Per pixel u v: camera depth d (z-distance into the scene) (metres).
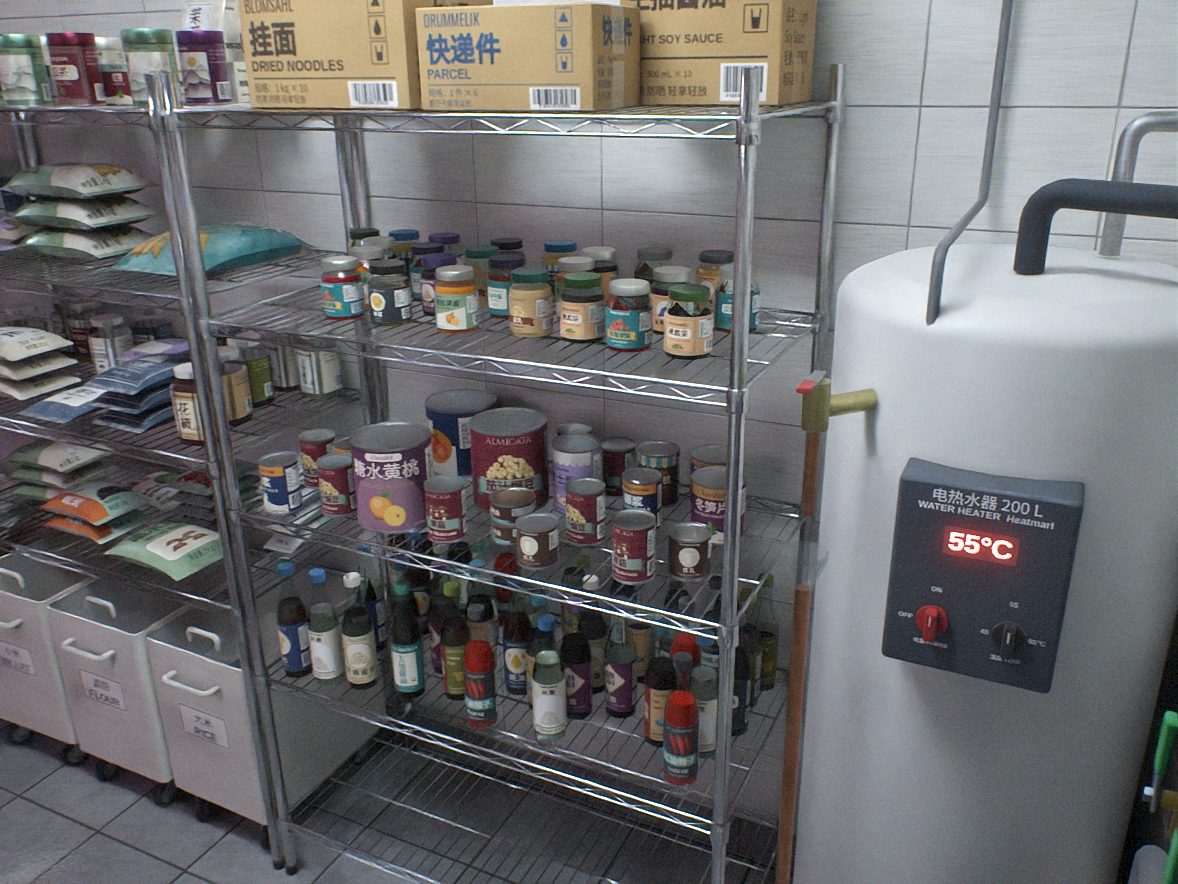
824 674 1.629
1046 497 1.225
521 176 2.072
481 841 2.465
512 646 2.043
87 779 2.698
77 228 2.237
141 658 2.393
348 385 2.477
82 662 2.501
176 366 2.070
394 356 2.381
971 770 1.448
